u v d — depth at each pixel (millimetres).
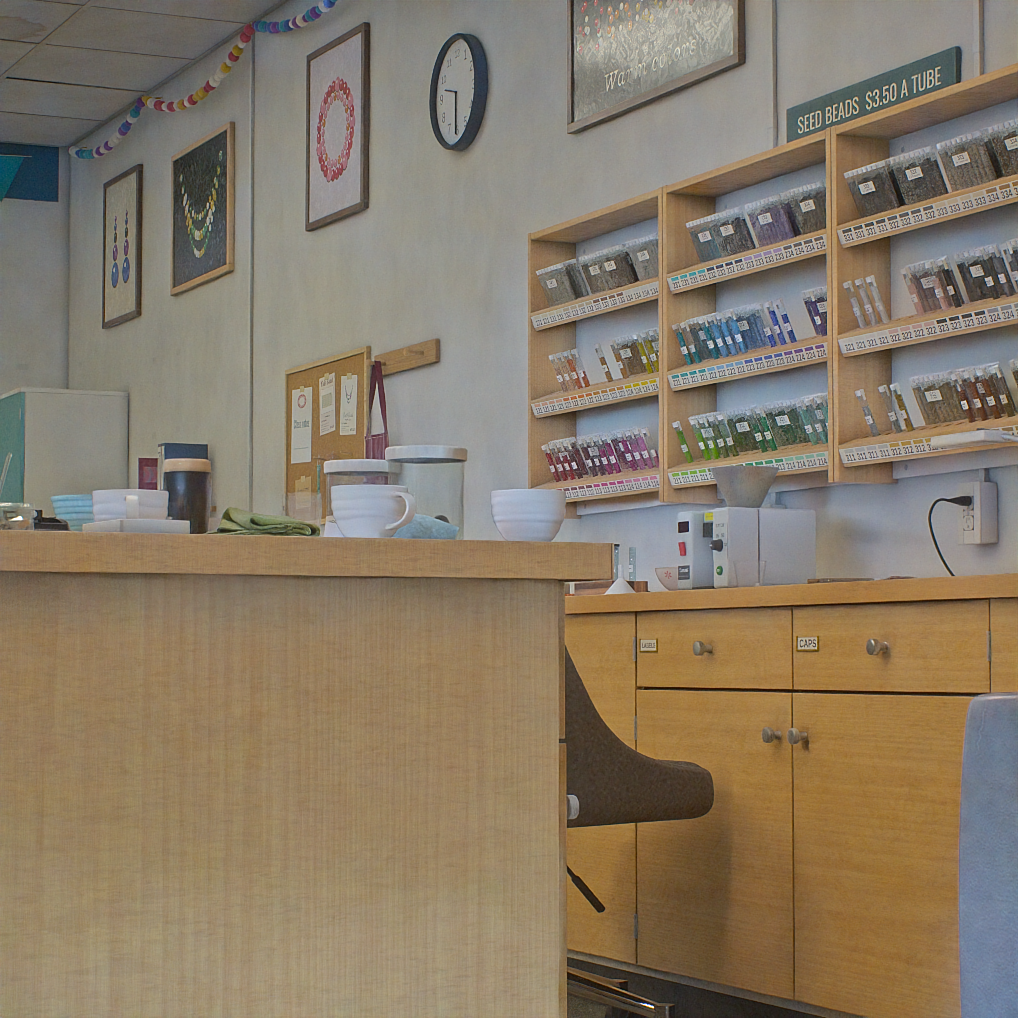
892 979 4472
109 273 10713
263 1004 2899
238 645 2910
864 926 4557
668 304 5995
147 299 10265
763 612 4905
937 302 5114
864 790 4568
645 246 6110
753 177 5816
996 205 4844
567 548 3047
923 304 5160
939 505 5224
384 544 2946
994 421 4835
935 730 4373
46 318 11302
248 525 2981
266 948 2904
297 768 2932
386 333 7956
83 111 10635
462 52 7425
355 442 8138
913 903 4420
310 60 8579
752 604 4908
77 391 10368
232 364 9290
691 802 4868
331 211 8373
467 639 3032
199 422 9620
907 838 4442
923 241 5273
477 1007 3011
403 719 2992
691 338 6017
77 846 2817
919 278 5139
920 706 4416
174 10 8985
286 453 8702
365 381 8057
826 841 4678
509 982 3031
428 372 7647
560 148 6869
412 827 2989
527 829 3052
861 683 4589
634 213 6283
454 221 7500
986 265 4872
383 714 2981
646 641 5331
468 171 7418
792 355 5485
